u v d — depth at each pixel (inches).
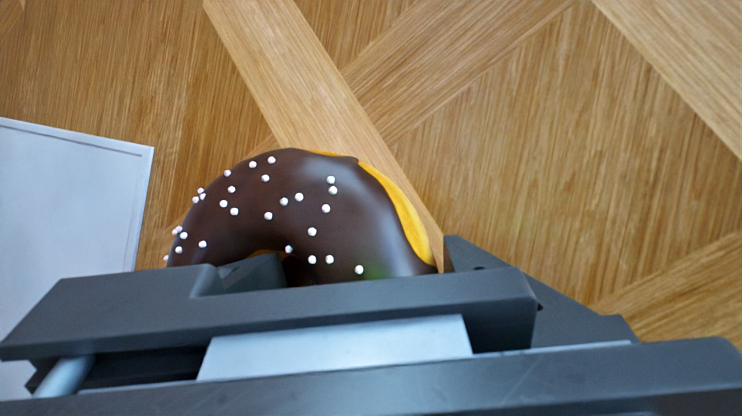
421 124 5.58
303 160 4.79
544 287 3.81
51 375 2.50
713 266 4.16
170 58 7.81
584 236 4.68
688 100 4.31
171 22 7.84
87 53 8.98
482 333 2.58
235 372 2.29
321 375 2.10
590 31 4.73
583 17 4.77
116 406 2.07
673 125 4.36
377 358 2.27
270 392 2.05
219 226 4.96
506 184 5.07
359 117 6.00
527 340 2.63
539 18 4.98
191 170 7.45
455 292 2.51
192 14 7.60
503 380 1.97
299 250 4.46
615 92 4.60
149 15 8.13
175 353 2.79
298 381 2.09
